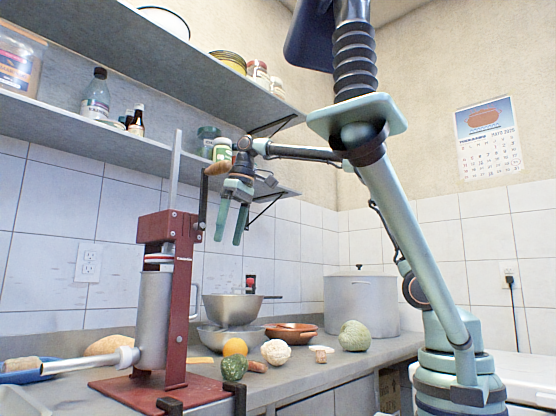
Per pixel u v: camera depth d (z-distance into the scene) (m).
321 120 0.251
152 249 0.808
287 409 0.781
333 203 2.095
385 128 0.244
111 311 1.036
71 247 0.979
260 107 1.378
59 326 0.930
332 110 0.242
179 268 0.708
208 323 1.269
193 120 1.380
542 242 1.419
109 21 0.935
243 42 1.680
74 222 0.995
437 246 1.691
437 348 0.567
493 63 1.672
